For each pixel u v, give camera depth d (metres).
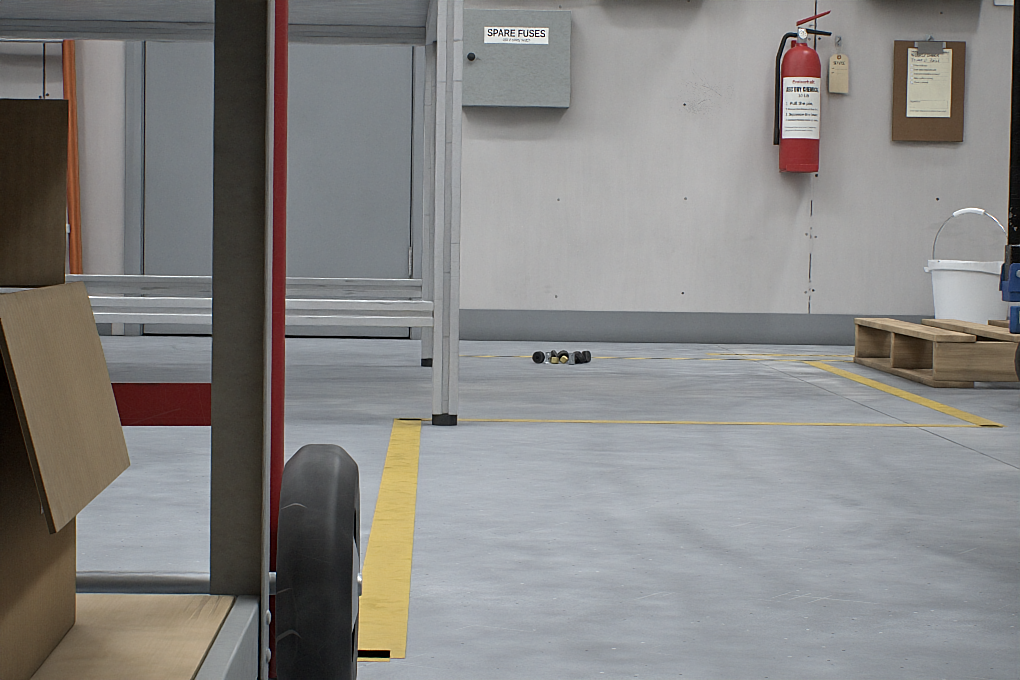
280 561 1.512
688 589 2.233
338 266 7.162
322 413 4.278
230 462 1.436
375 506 2.861
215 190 1.427
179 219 7.137
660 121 7.172
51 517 1.012
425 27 5.733
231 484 1.437
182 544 2.494
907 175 7.208
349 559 1.516
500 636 1.959
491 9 7.025
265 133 1.392
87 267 7.134
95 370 1.253
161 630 1.296
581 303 7.193
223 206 1.427
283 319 1.679
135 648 1.240
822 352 6.771
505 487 3.094
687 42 7.162
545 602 2.142
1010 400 4.892
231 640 1.279
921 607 2.146
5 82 7.096
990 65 7.199
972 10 7.188
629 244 7.189
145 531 2.596
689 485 3.152
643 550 2.502
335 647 1.508
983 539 2.635
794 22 7.170
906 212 7.214
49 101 1.307
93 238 7.130
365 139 7.145
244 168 1.427
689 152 7.180
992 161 7.215
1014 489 3.164
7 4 5.309
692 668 1.828
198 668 1.198
